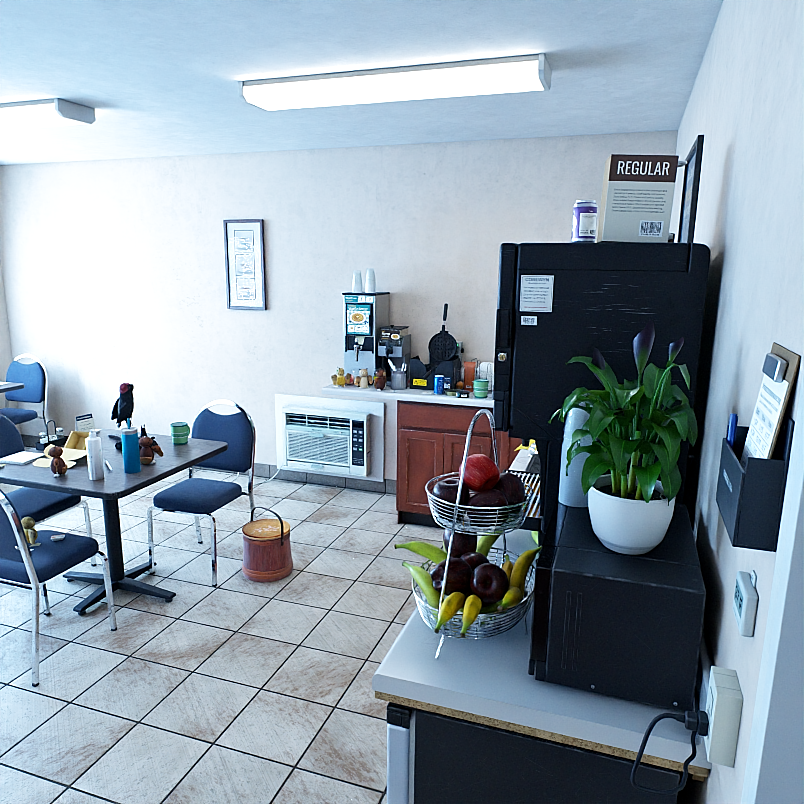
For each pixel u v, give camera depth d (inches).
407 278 180.96
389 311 184.63
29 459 125.81
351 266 185.69
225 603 132.15
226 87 118.91
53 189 214.61
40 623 124.20
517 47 95.40
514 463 107.00
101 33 91.28
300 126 152.37
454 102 128.27
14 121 134.63
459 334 179.27
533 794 49.48
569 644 48.83
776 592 29.68
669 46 94.30
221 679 108.21
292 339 196.58
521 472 85.25
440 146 170.87
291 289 193.36
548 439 67.04
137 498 190.02
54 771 88.30
